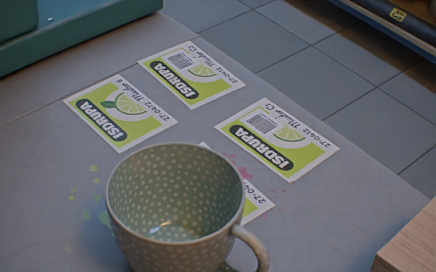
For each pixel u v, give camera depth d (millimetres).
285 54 2295
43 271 513
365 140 1977
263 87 700
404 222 564
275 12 2502
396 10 2143
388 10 2154
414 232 489
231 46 2319
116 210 497
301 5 2550
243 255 534
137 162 510
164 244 440
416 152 1944
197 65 723
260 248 452
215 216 532
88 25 729
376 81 2200
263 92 693
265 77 2191
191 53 740
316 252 538
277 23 2445
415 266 465
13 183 583
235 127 649
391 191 592
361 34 2414
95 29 739
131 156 502
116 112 660
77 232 545
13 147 618
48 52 710
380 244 546
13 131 635
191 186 534
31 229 545
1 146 619
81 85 692
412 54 2334
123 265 522
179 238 537
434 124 2047
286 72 2217
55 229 546
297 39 2369
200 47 751
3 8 640
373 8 2186
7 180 586
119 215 504
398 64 2282
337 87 2166
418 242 482
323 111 2071
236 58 2266
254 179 599
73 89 687
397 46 2367
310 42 2358
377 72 2239
